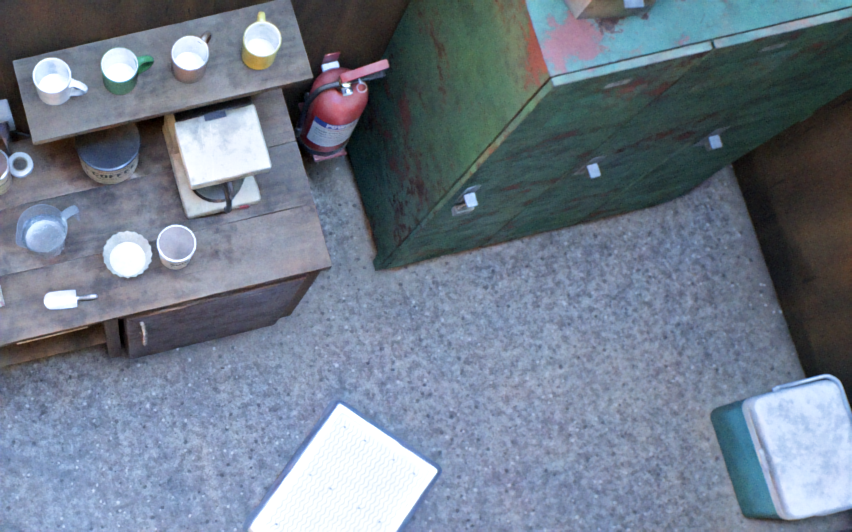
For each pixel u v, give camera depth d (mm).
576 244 4414
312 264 3464
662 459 4291
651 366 4343
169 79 3030
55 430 4307
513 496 4271
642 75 2606
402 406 4321
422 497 4175
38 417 4315
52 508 4264
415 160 3587
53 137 3007
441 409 4319
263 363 4345
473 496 4271
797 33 2574
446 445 4299
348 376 4338
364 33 3451
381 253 4246
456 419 4314
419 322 4369
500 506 4265
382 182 4003
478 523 4256
